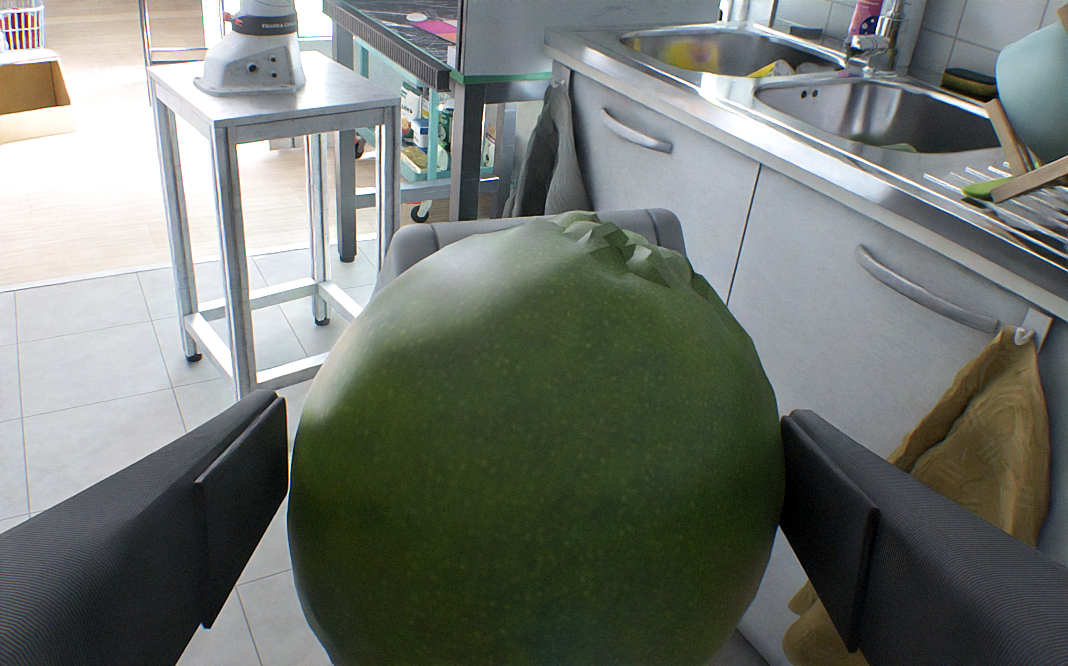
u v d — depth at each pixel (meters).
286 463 0.114
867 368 1.115
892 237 1.047
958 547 0.073
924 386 1.042
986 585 0.067
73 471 1.743
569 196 1.607
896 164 1.088
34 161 3.144
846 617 0.088
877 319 1.088
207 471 0.087
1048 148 0.964
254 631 1.448
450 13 2.146
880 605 0.082
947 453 0.982
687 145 1.352
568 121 1.591
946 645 0.069
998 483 0.959
